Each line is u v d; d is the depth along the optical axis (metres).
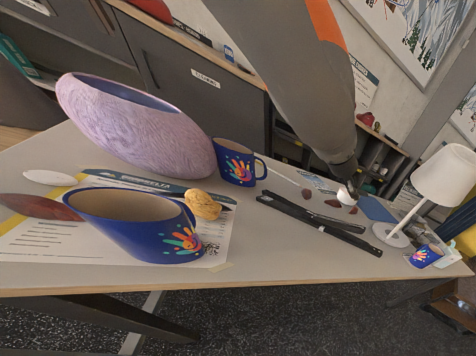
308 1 0.161
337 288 1.233
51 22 0.627
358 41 1.058
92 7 0.200
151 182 0.313
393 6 0.970
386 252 0.558
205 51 0.761
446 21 1.070
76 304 0.244
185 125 0.289
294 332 0.885
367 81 1.234
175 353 0.635
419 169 0.432
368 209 0.747
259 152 1.186
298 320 0.938
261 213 0.399
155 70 0.777
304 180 0.644
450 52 1.210
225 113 0.964
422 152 1.532
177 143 0.286
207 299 0.803
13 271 0.167
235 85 0.879
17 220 0.193
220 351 0.698
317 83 0.181
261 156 0.611
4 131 0.348
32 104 0.367
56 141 0.281
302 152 1.544
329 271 0.373
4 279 0.161
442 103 1.346
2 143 0.331
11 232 0.184
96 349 0.558
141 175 0.314
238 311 0.829
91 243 0.210
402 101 1.403
